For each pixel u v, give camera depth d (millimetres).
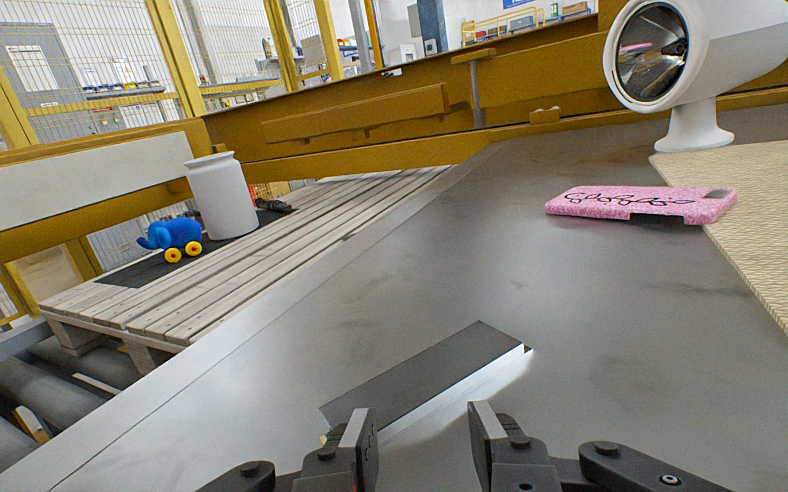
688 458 148
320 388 228
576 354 211
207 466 191
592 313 241
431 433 182
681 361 192
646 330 217
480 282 305
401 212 539
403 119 1090
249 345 288
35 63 2945
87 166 1056
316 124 1241
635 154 555
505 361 209
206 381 257
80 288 964
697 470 143
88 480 198
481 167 677
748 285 234
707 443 152
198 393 247
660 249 296
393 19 14598
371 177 1535
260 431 206
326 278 373
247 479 96
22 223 949
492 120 1229
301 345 274
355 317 294
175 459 199
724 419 159
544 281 287
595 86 838
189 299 757
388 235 449
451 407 194
